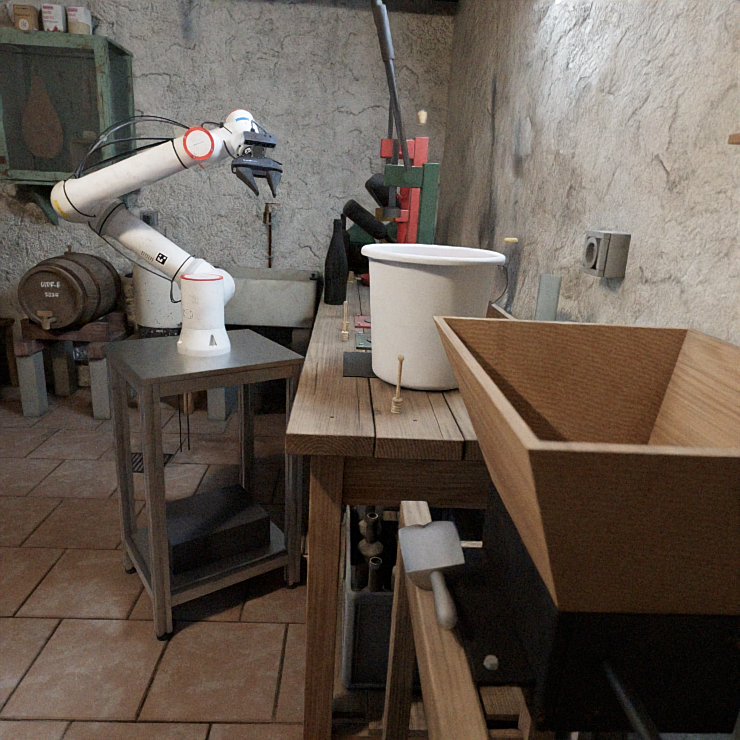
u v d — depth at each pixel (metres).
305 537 2.119
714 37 0.831
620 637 0.516
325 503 1.023
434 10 2.996
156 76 3.045
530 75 1.685
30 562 1.884
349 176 3.239
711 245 0.824
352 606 1.223
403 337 1.126
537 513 0.420
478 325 0.757
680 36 0.927
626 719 0.545
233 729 1.341
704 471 0.378
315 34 3.013
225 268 3.299
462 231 2.561
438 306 1.088
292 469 1.693
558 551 0.442
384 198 2.266
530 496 0.426
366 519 1.438
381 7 1.260
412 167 1.385
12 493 2.290
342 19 2.998
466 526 1.983
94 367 2.959
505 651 0.581
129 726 1.334
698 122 0.860
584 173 1.275
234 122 1.527
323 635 1.108
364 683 1.289
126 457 1.738
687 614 0.514
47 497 2.287
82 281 2.838
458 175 2.746
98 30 2.972
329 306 2.013
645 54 1.031
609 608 0.506
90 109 2.750
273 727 1.352
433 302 1.085
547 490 0.390
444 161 3.132
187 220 3.267
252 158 1.466
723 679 0.534
